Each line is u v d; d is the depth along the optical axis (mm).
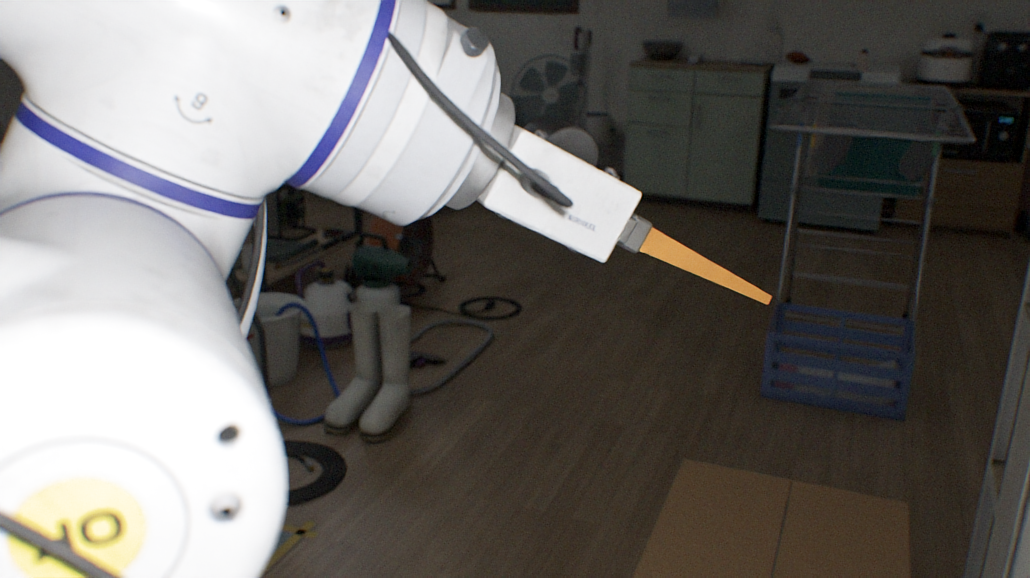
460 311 3873
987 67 4896
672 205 5702
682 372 3316
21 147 337
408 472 2635
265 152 360
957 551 2297
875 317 3211
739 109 5334
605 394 3137
